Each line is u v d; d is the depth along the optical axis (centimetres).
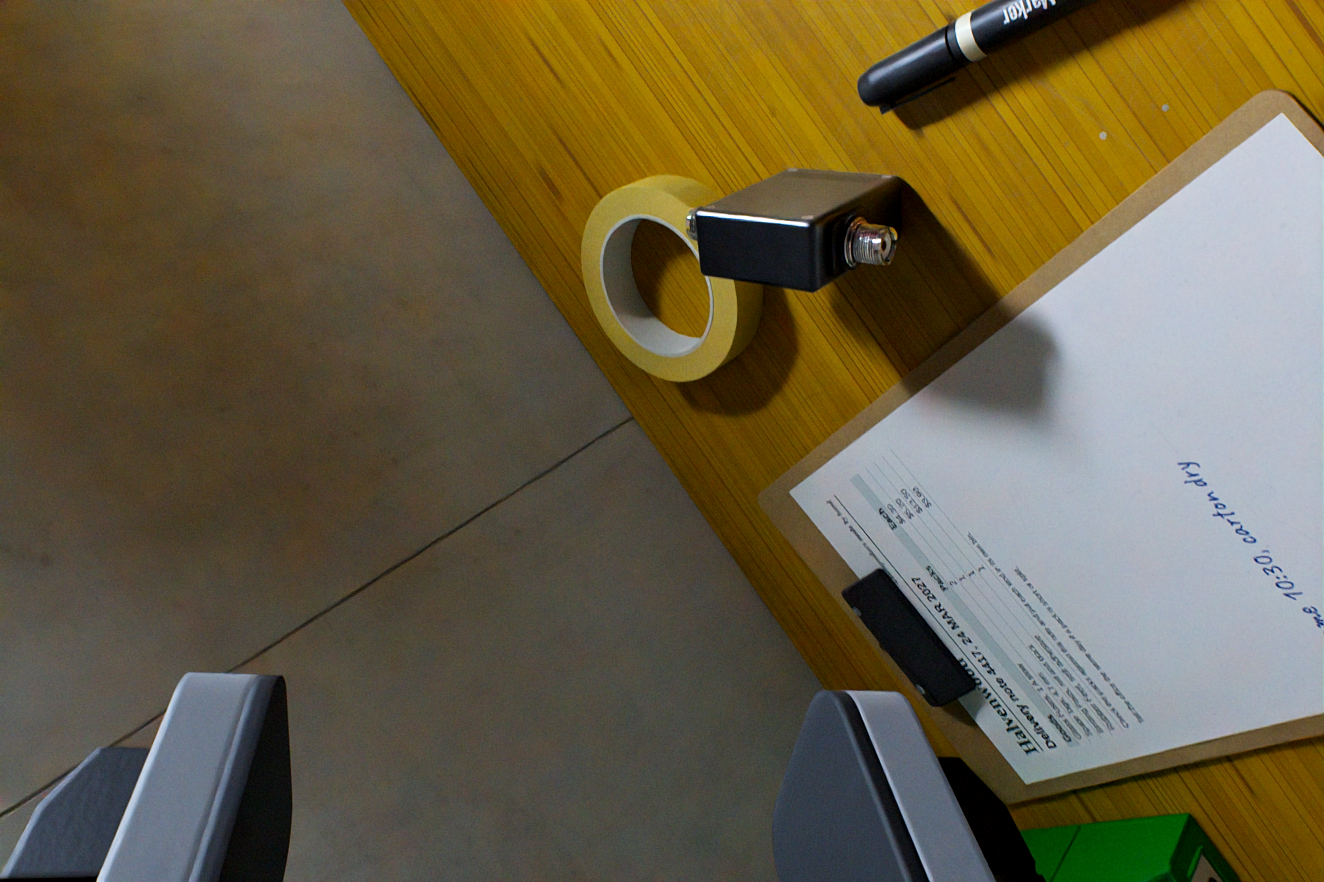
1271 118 30.9
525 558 53.0
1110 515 41.2
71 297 45.5
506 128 55.9
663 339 53.7
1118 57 33.3
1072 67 34.4
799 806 8.4
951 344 42.6
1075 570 43.6
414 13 56.6
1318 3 29.1
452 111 58.4
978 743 52.9
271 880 7.3
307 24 58.9
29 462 42.0
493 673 49.5
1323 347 32.9
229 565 44.7
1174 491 38.8
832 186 40.2
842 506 51.5
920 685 52.2
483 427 54.7
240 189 52.3
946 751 55.4
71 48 50.2
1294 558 36.8
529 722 49.5
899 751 7.3
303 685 44.5
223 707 6.6
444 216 58.8
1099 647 44.7
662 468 60.3
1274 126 30.9
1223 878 45.1
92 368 44.8
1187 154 33.0
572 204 55.2
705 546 59.8
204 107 53.0
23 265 44.9
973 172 38.6
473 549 51.5
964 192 39.3
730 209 38.9
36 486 41.8
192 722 6.5
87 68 50.3
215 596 43.9
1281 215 31.9
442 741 46.8
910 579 50.6
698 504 60.1
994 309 40.5
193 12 54.9
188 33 54.3
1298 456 35.0
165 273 48.3
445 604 49.6
